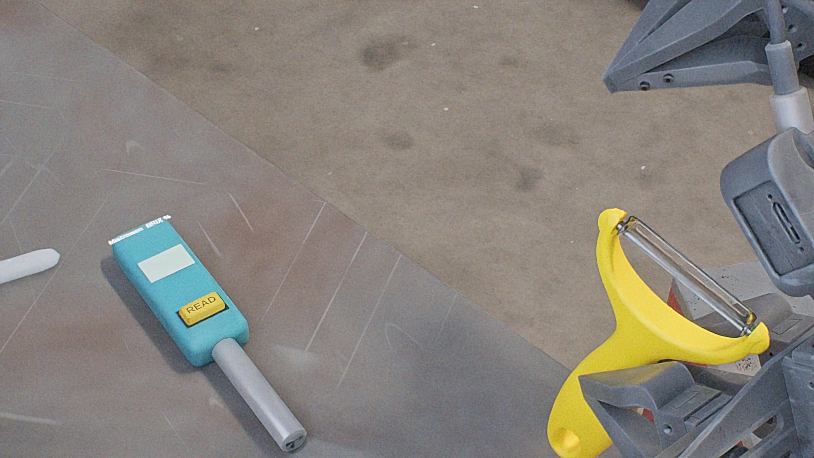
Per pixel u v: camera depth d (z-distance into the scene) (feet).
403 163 6.959
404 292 2.556
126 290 2.555
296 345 2.463
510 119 7.209
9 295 2.544
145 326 2.492
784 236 1.287
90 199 2.729
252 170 2.792
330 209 2.713
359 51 7.615
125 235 2.556
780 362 1.405
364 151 7.022
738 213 1.315
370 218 6.674
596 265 6.459
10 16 3.163
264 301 2.538
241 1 7.946
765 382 1.395
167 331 2.451
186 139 2.859
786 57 1.263
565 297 6.313
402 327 2.495
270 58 7.566
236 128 7.144
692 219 6.683
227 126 7.155
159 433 2.322
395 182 6.858
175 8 7.894
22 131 2.875
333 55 7.588
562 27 7.786
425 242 6.560
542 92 7.370
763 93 7.379
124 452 2.293
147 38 7.690
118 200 2.727
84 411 2.353
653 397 1.491
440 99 7.322
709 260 6.487
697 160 6.990
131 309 2.521
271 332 2.484
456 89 7.383
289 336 2.478
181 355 2.444
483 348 2.460
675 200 6.778
